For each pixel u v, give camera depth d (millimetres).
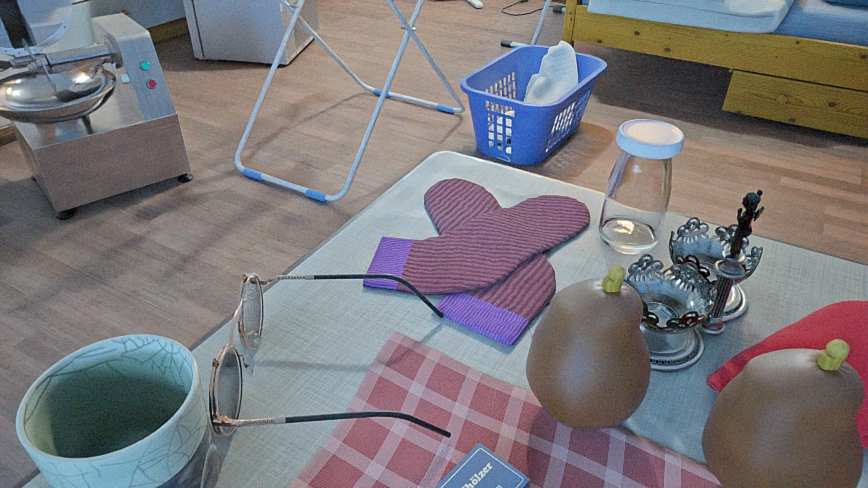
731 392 338
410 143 2351
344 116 2536
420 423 369
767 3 2261
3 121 2276
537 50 2500
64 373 329
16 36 1988
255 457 377
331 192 2058
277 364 437
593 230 576
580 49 3233
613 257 543
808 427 305
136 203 1987
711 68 3029
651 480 367
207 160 2221
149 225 1889
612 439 389
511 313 475
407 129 2447
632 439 390
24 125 1887
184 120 2483
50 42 1946
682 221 590
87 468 282
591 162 2249
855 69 2266
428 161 679
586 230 576
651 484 365
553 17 3683
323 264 530
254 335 423
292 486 360
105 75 1943
